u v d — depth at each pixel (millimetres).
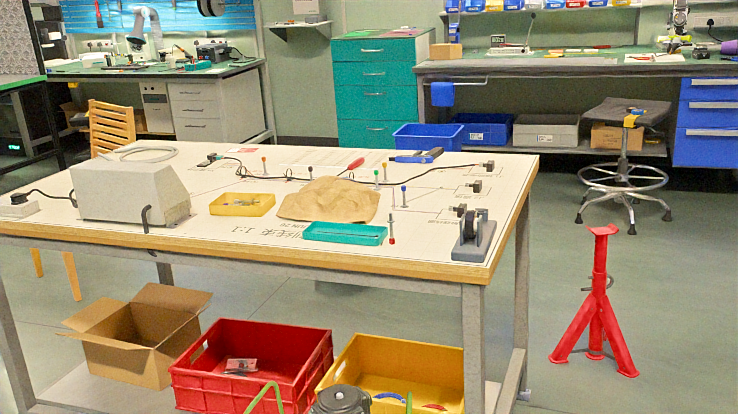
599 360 2469
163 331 2326
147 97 5420
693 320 2685
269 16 5149
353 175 1913
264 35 5221
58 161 5156
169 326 2304
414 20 4763
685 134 3709
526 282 2130
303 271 1527
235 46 5345
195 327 2223
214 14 5035
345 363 2003
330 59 5095
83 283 3374
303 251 1495
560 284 3031
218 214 1728
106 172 1665
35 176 5238
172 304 2291
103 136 3431
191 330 2206
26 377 2076
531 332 2673
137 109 5774
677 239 3398
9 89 4685
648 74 3668
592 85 4494
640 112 3392
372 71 4456
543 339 2621
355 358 2051
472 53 4405
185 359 2015
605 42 4374
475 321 1413
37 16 5935
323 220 1642
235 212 1713
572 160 4704
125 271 3474
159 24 5338
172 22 5408
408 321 2813
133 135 3248
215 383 1921
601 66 3706
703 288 2919
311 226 1583
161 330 2329
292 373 2118
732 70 3523
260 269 1569
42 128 5781
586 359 2480
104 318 2253
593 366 2437
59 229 1744
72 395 2114
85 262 3617
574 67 3757
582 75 3788
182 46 5519
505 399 1977
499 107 4766
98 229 1697
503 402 1965
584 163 4646
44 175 5249
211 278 3327
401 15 4784
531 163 1971
